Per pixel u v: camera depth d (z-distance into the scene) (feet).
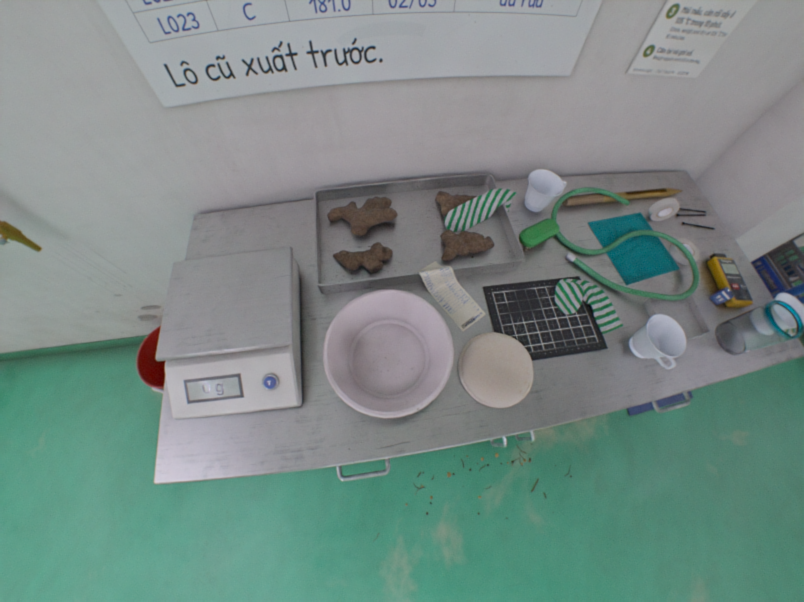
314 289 2.189
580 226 2.483
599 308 2.130
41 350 4.481
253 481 4.008
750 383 4.622
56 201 2.106
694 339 2.050
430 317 1.898
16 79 1.364
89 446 4.087
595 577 3.505
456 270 2.148
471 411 1.840
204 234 2.393
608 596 3.398
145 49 1.375
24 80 1.376
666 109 2.214
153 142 1.887
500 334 2.002
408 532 3.783
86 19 1.229
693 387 1.895
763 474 3.979
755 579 3.404
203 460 1.684
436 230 2.416
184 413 1.682
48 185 1.968
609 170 2.816
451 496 3.979
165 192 2.276
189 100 1.663
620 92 2.052
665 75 1.926
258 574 3.514
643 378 1.927
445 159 2.461
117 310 3.772
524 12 1.506
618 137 2.448
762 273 4.353
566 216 2.527
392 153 2.333
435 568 3.597
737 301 2.087
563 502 3.928
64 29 1.239
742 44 1.747
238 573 3.507
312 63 1.620
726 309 2.161
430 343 1.955
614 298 2.191
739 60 1.850
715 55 1.811
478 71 1.793
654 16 1.578
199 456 1.693
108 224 2.439
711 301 2.191
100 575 3.381
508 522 3.832
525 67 1.796
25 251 2.495
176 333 1.703
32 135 1.633
